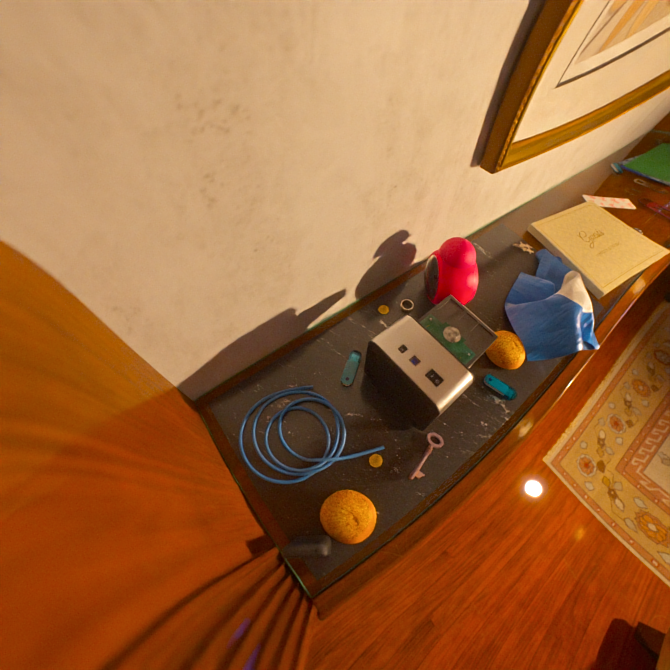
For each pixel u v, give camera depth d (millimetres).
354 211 409
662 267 663
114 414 204
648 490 1050
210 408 489
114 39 154
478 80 344
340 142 309
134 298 289
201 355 428
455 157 446
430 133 374
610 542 968
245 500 410
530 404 491
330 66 234
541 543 970
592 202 766
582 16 343
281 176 299
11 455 109
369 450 448
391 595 902
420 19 245
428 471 435
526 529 997
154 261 276
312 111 261
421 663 811
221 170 254
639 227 754
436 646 829
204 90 194
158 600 132
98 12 148
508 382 506
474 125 411
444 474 432
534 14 323
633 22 429
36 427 125
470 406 485
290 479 430
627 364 1340
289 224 357
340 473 435
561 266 590
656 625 878
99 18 149
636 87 611
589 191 843
